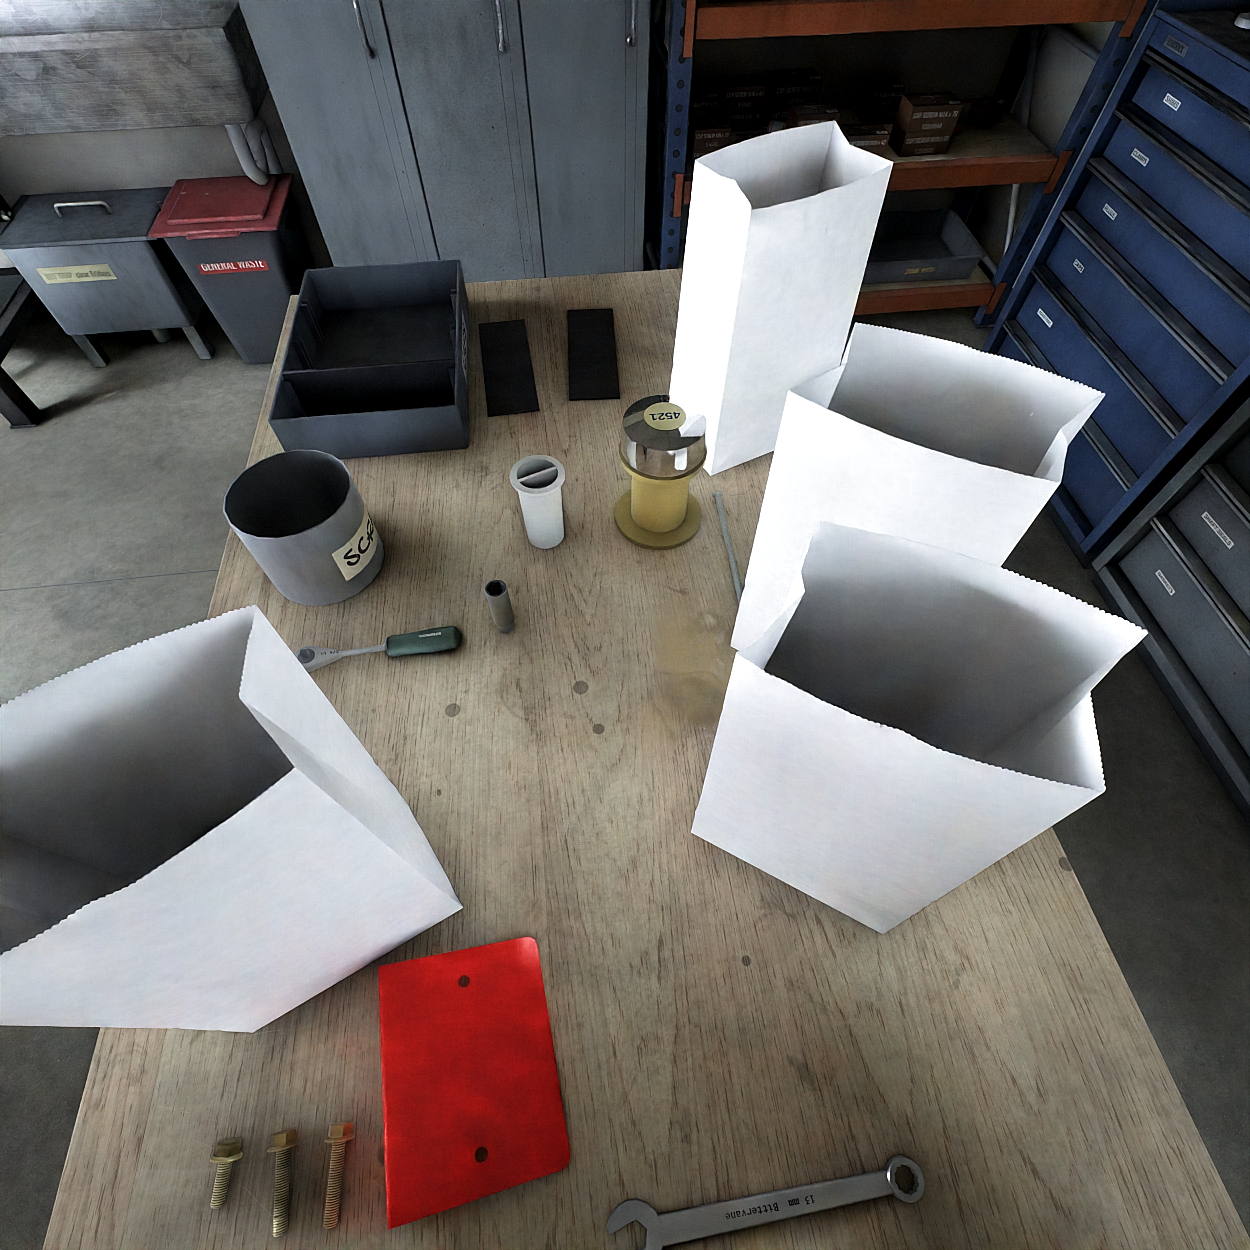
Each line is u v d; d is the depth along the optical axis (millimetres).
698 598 648
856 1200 398
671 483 608
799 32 1583
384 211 1793
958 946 479
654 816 530
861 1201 398
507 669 604
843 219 551
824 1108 427
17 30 1672
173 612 1669
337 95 1574
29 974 243
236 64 1577
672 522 675
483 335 876
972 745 419
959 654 367
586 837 521
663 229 1923
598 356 851
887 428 476
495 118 1650
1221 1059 1153
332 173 1704
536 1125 416
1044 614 319
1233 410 1309
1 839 311
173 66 1552
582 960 474
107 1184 407
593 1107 427
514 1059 433
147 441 2013
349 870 340
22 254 1895
